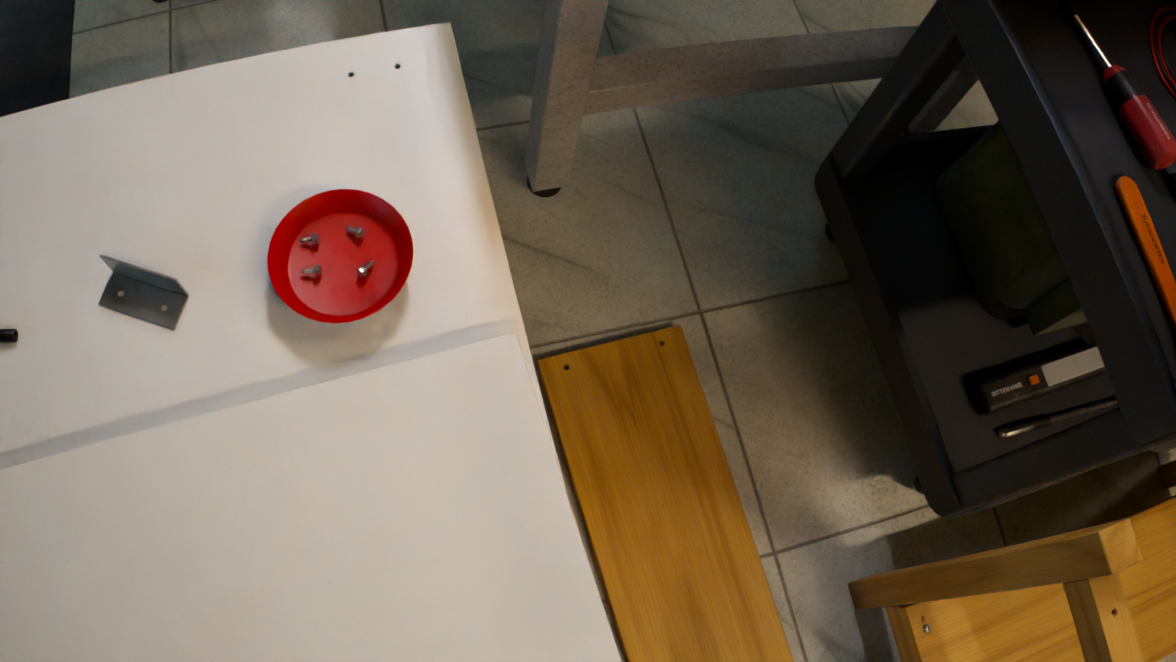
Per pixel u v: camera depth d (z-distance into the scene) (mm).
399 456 581
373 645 538
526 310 1040
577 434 982
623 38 1193
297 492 562
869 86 1233
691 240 1104
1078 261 617
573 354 1012
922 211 1013
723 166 1147
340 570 550
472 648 547
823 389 1064
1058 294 890
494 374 609
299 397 583
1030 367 938
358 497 568
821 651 959
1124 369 590
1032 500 1059
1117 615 572
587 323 1047
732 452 1021
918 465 910
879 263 979
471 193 681
